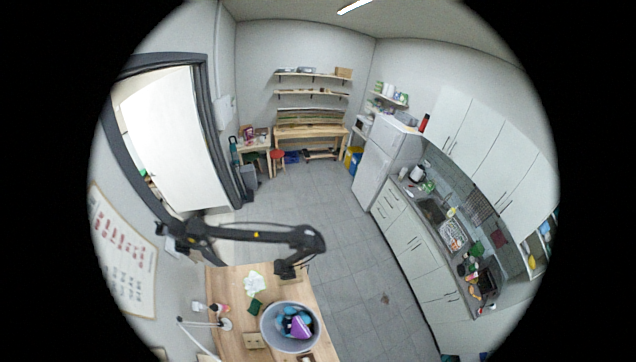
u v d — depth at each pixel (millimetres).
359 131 2488
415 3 329
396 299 1424
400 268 1743
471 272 852
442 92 969
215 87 1039
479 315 488
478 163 825
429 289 1161
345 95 2358
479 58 478
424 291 1227
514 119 435
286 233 473
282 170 2859
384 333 1102
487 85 577
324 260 1764
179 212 1607
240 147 2016
